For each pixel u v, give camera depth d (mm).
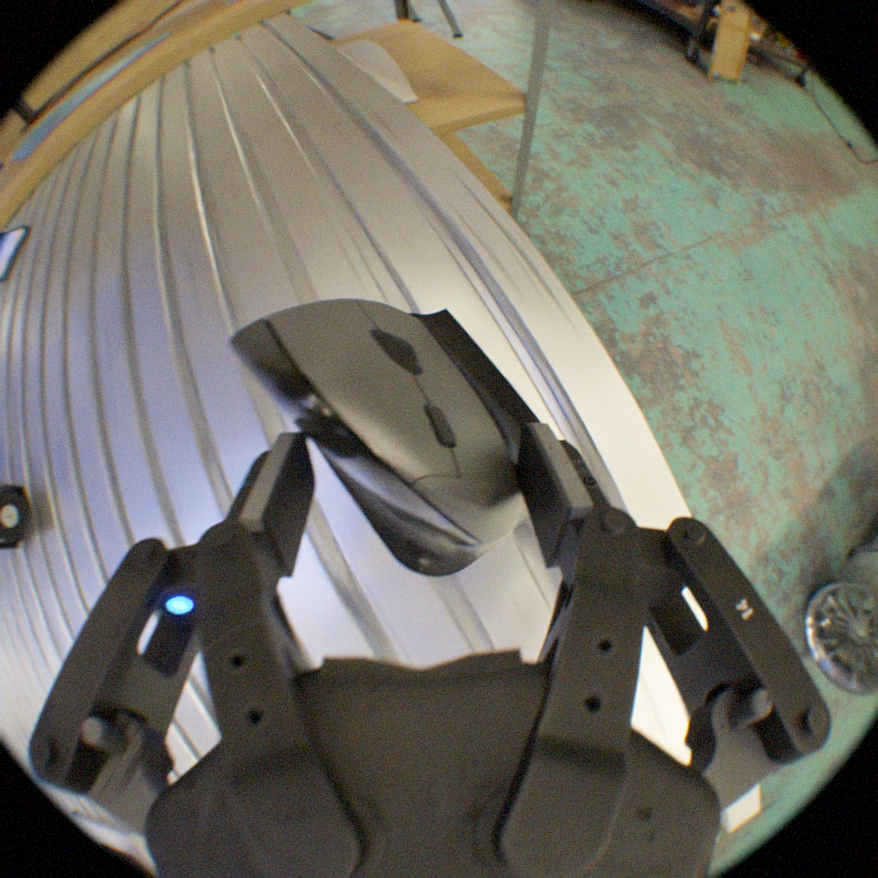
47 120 269
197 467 150
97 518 151
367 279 157
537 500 95
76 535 151
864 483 859
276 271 162
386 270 170
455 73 639
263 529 75
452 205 161
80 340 172
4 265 201
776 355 983
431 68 649
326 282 159
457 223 159
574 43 1333
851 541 833
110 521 150
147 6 1026
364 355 83
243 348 85
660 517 133
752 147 1144
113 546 148
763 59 1351
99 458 157
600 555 63
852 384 928
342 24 1523
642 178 1128
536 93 577
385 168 168
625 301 1053
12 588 151
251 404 153
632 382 1014
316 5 1678
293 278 174
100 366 166
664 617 68
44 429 168
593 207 1115
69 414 169
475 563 136
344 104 197
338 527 142
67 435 163
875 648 444
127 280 183
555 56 1304
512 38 1356
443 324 142
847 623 616
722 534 919
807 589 839
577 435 150
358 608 148
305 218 166
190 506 148
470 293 153
